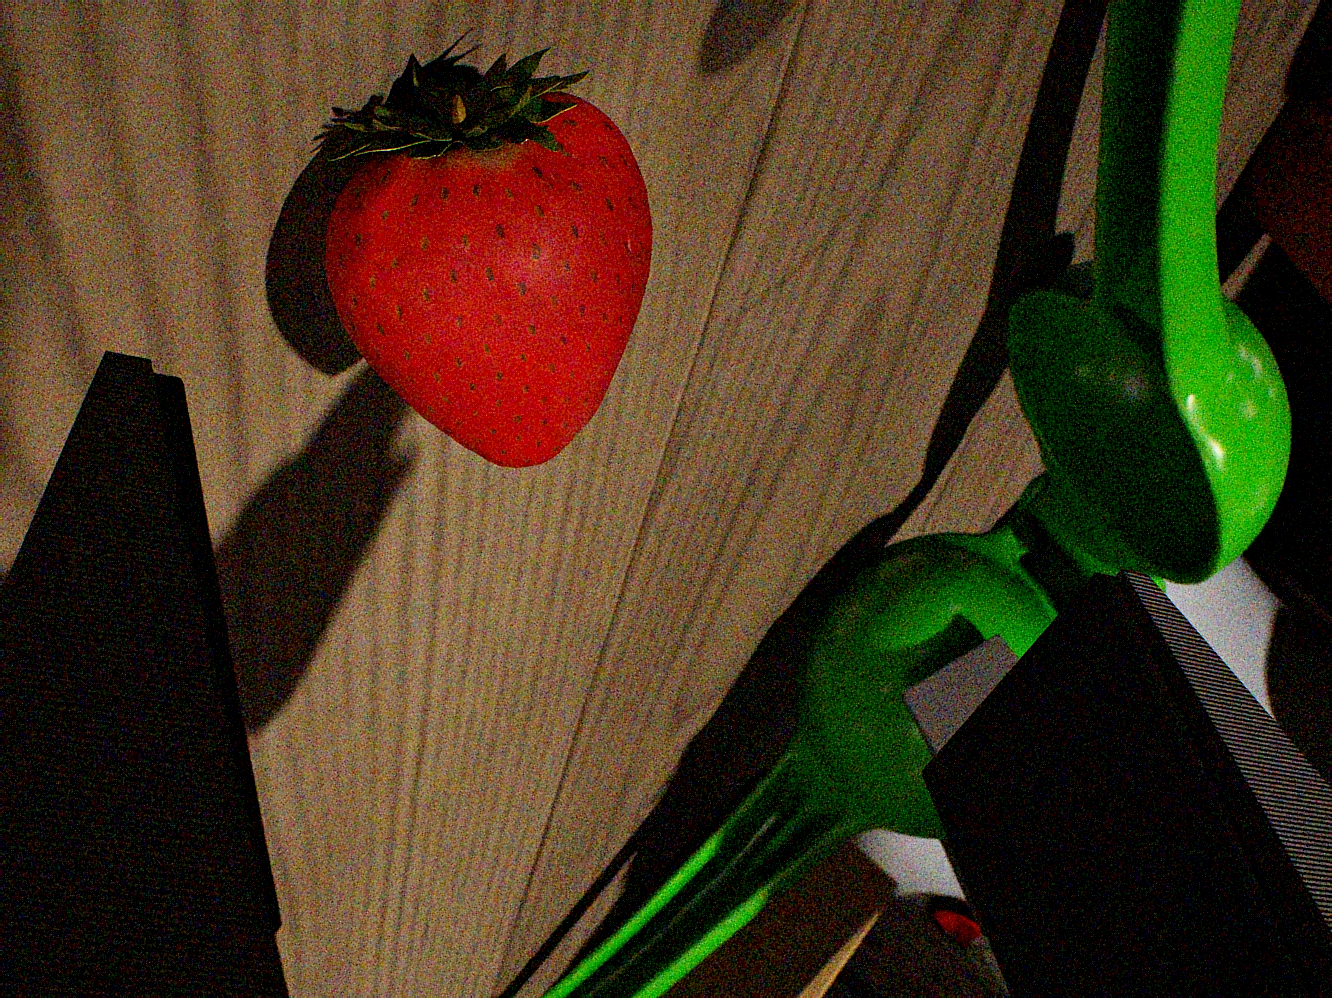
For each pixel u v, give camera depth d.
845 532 0.423
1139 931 0.127
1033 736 0.138
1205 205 0.311
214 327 0.162
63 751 0.084
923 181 0.290
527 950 0.467
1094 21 0.301
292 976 0.320
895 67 0.245
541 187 0.148
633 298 0.156
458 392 0.155
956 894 0.608
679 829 0.518
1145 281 0.353
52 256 0.137
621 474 0.275
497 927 0.422
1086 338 0.404
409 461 0.214
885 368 0.351
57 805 0.082
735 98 0.213
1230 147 0.474
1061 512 0.420
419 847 0.327
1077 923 0.132
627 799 0.436
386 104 0.158
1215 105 0.288
